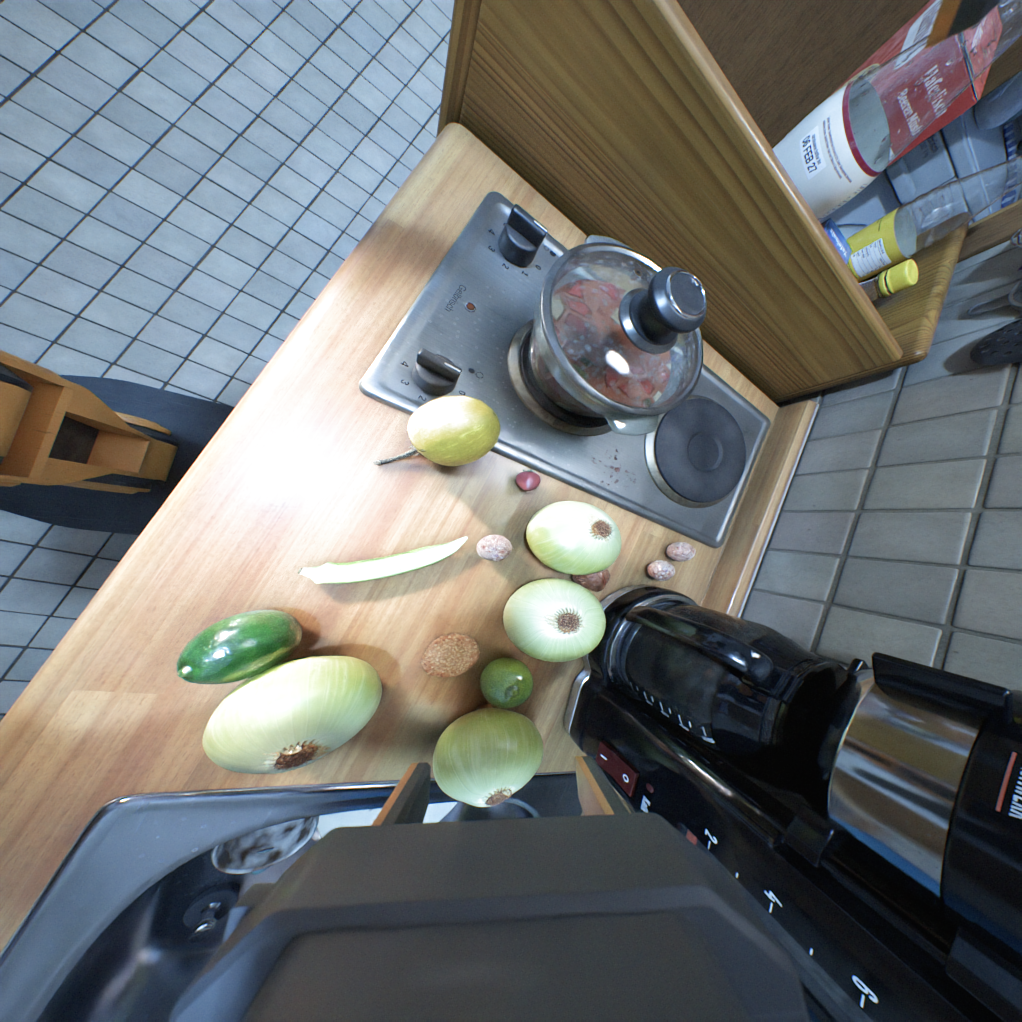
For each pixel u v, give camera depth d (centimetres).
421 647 26.5
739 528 42.8
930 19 24.1
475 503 27.8
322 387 22.5
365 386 23.1
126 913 26.6
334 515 23.2
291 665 18.6
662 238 30.2
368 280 23.3
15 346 69.4
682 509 38.8
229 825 21.4
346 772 24.6
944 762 12.9
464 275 25.9
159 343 78.9
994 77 61.7
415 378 24.1
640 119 23.0
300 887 6.4
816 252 27.8
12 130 67.6
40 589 72.9
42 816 17.9
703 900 6.1
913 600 27.9
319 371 22.4
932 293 35.7
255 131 84.4
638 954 5.3
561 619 23.7
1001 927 10.7
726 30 64.6
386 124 97.4
